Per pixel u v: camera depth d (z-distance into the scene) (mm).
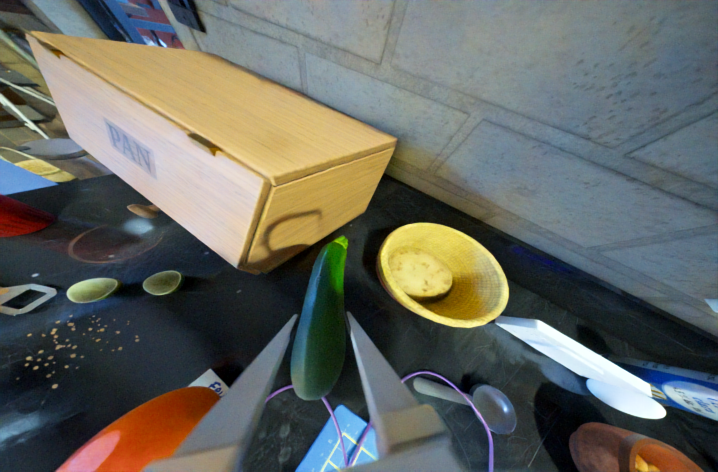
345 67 204
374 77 197
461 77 158
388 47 170
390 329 223
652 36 103
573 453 182
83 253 203
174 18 277
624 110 127
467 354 224
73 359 151
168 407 109
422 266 289
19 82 1056
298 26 195
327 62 209
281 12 193
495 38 132
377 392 70
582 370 223
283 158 115
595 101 131
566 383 228
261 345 185
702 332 215
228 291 211
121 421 101
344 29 176
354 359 195
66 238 209
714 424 236
